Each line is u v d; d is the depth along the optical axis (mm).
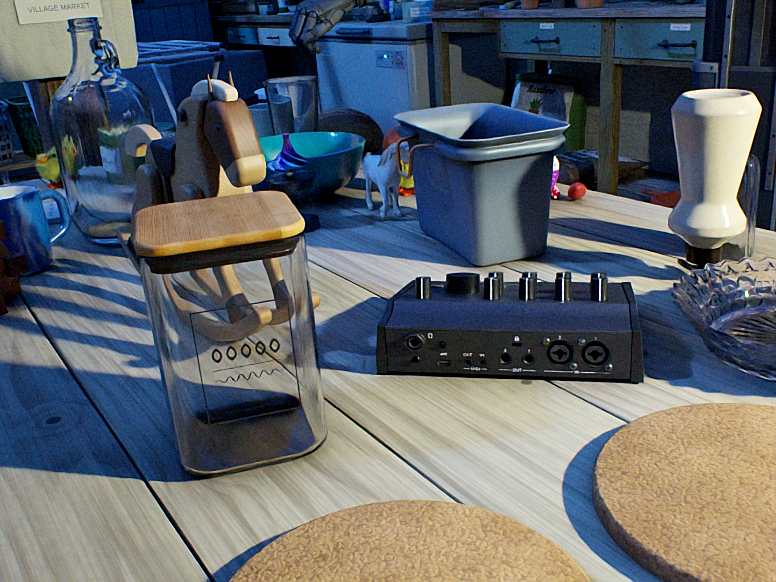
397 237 964
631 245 882
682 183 730
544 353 596
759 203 1326
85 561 447
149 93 4202
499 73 3997
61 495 508
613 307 605
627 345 579
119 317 786
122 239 830
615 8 2739
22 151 4117
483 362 612
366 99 4109
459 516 441
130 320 776
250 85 4508
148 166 724
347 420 571
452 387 605
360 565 410
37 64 1592
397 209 1045
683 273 789
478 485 487
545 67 3916
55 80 1680
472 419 560
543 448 520
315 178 1087
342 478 504
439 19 3524
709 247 740
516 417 558
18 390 652
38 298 853
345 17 4522
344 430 558
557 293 624
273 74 6460
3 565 449
